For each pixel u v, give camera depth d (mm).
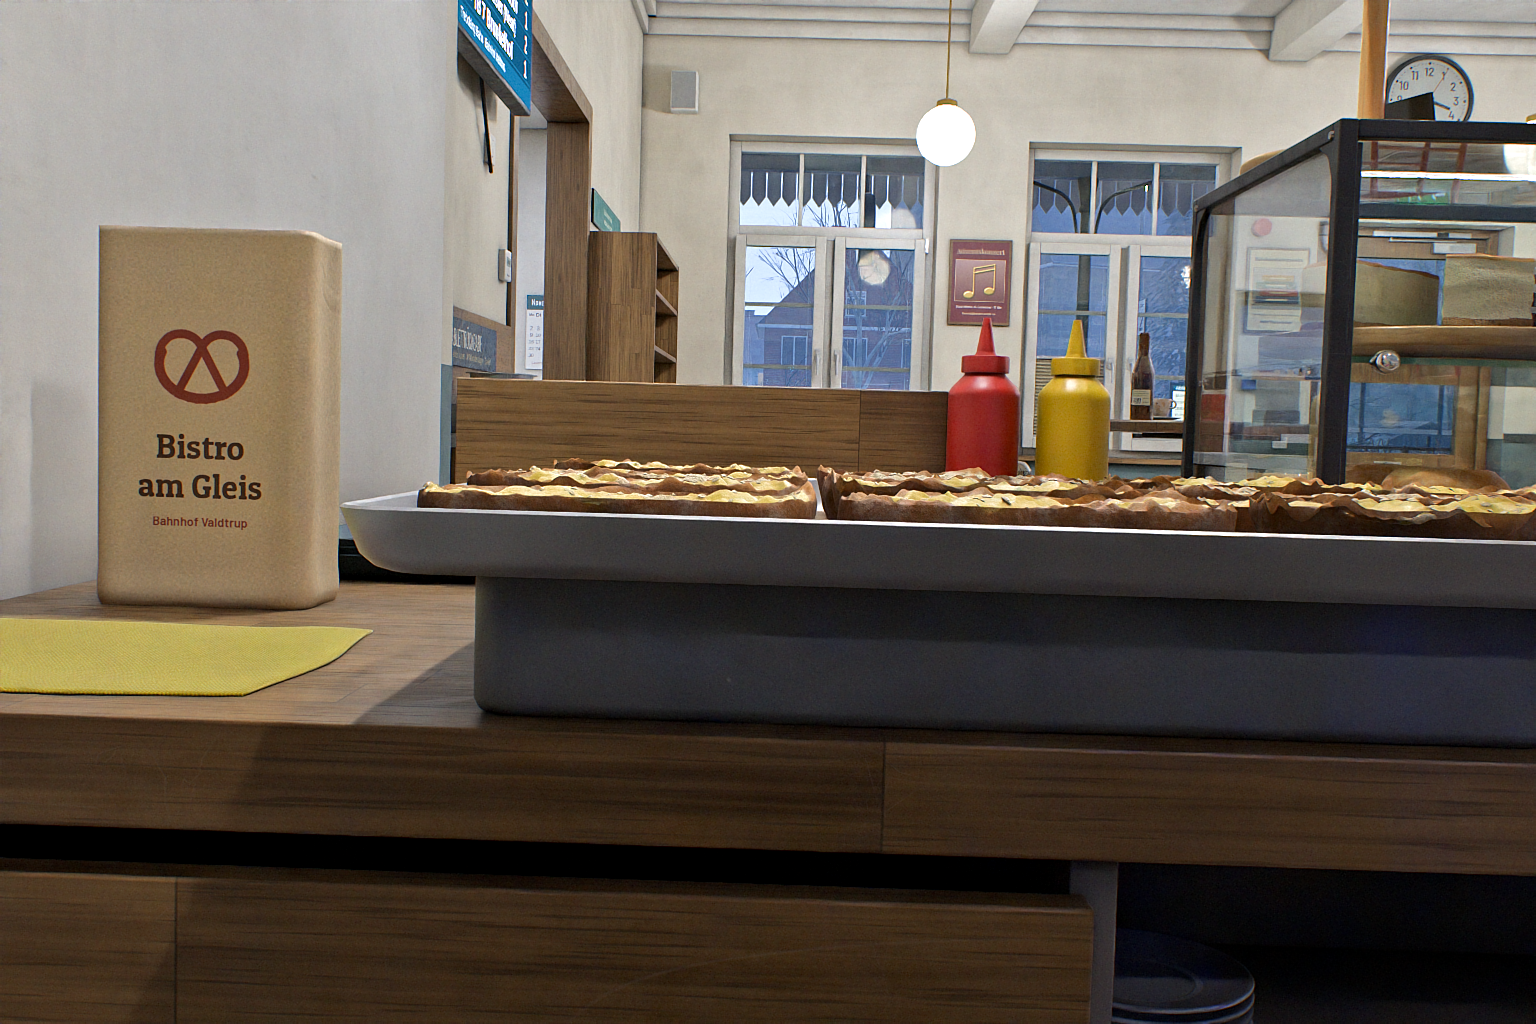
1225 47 8147
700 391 1415
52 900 520
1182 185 13866
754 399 1415
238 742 512
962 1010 516
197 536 806
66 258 881
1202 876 1155
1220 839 507
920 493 527
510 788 511
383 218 1562
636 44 7895
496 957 518
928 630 523
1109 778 507
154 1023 522
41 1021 523
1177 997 909
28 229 836
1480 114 8170
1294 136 8198
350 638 700
